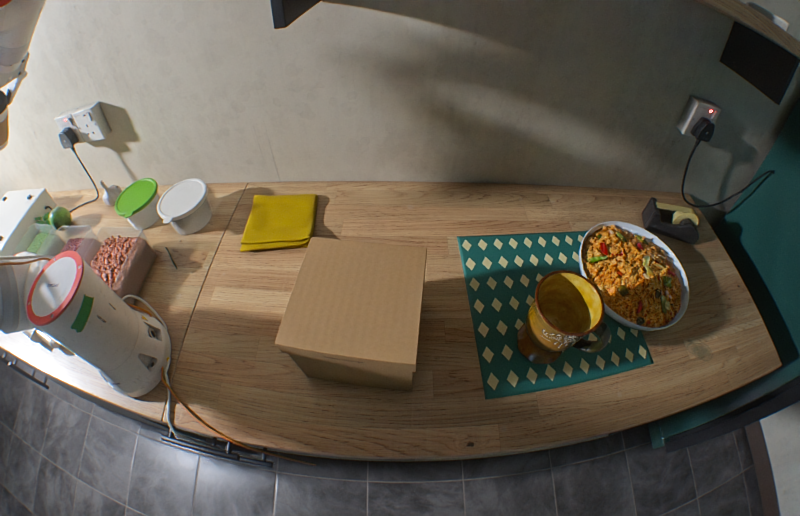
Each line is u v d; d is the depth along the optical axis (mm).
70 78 446
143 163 647
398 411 404
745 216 713
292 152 664
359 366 360
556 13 467
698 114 551
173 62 485
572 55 522
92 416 890
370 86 568
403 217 652
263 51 501
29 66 383
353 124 624
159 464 852
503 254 598
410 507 902
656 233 651
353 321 357
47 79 426
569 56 524
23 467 536
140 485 761
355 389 422
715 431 690
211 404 378
